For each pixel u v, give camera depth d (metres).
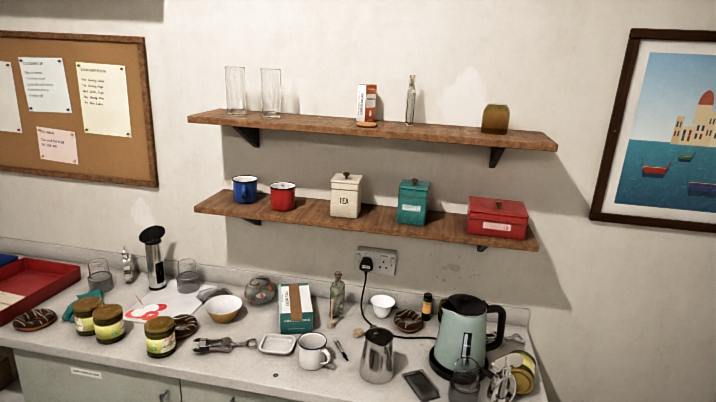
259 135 1.614
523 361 1.304
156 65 1.609
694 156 1.356
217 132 1.642
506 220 1.338
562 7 1.313
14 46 1.680
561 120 1.405
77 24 1.620
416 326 1.547
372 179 1.582
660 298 1.513
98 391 1.455
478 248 1.538
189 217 1.774
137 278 1.829
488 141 1.254
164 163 1.723
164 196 1.767
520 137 1.298
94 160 1.763
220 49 1.546
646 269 1.493
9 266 1.772
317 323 1.585
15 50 1.684
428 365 1.397
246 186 1.528
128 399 1.440
